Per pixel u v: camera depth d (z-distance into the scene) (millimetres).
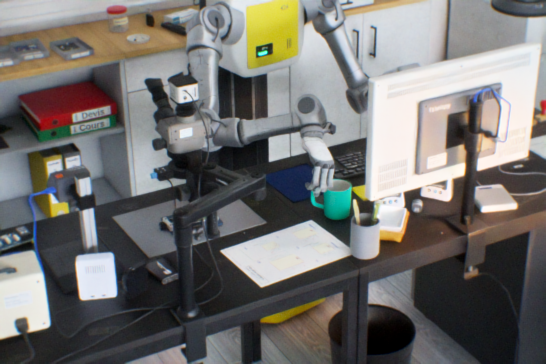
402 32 4502
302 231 2721
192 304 2349
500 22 4741
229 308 2399
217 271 2548
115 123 4026
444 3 5096
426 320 3596
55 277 2513
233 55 3179
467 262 2729
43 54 3805
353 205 2588
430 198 2881
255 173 2406
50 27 4131
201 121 2596
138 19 4219
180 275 2309
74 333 2313
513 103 2745
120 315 2381
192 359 2384
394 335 3158
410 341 3074
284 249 2638
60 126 3914
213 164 2526
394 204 2817
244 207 2846
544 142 3202
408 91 2544
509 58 2669
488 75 2657
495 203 2809
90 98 4042
